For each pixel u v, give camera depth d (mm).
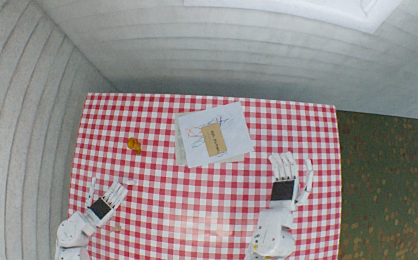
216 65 1138
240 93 1499
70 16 699
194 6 716
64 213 855
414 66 795
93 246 630
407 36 611
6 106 507
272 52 964
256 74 1207
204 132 768
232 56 1039
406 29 570
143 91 1549
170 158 747
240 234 659
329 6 589
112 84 1437
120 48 981
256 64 1100
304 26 750
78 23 759
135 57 1073
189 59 1083
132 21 784
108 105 816
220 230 665
